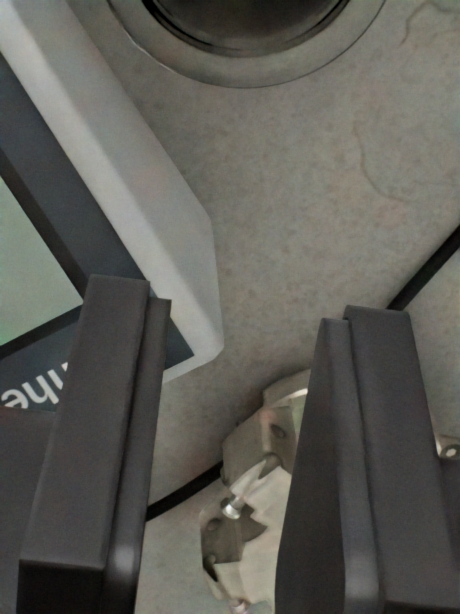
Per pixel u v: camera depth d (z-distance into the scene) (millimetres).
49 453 87
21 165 267
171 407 374
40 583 79
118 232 274
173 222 295
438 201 340
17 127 264
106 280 109
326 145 329
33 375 288
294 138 328
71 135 265
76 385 95
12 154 266
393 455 92
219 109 322
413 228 345
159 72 316
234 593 349
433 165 334
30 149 266
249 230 342
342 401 100
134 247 275
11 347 285
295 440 341
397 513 86
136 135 300
